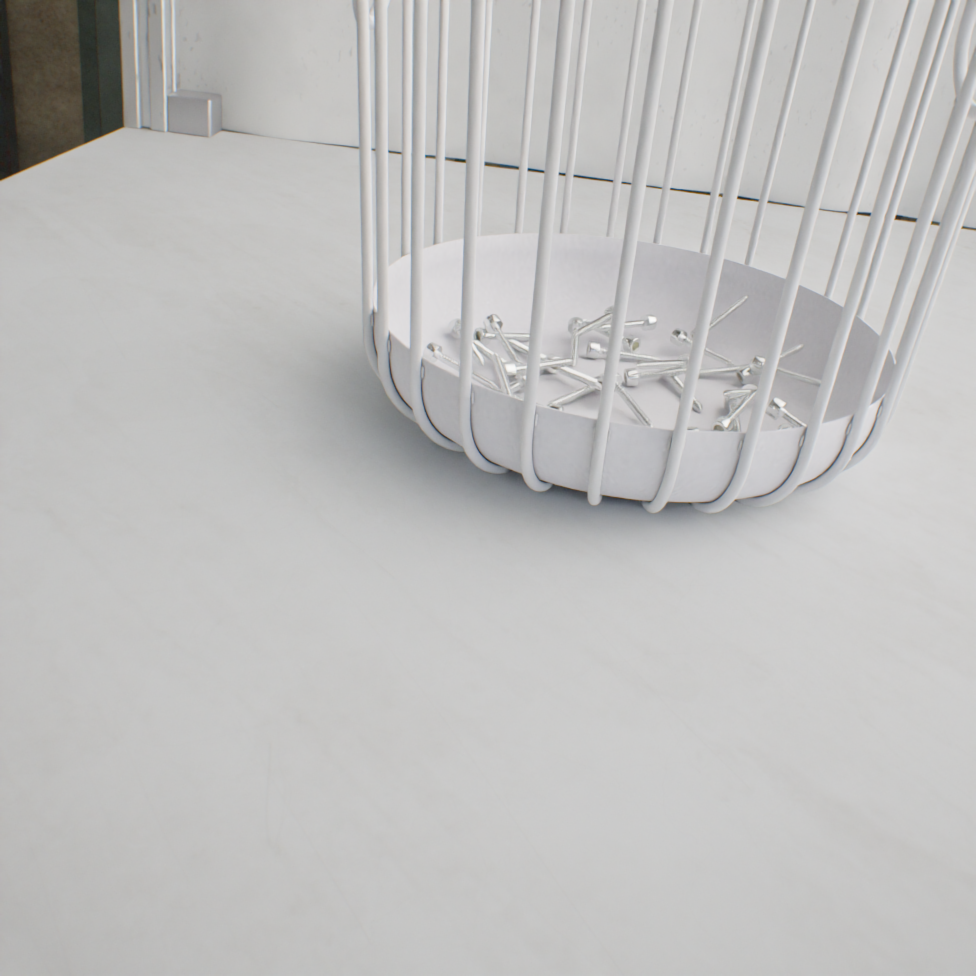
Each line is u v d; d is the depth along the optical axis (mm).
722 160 612
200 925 238
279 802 273
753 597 392
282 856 258
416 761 292
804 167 1035
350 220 776
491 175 979
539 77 996
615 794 292
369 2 960
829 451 430
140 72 937
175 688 305
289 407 482
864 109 1013
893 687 353
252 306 590
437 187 561
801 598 395
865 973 250
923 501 484
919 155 1049
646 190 1013
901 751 325
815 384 551
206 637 328
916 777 315
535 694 325
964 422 581
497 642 346
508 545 401
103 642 319
